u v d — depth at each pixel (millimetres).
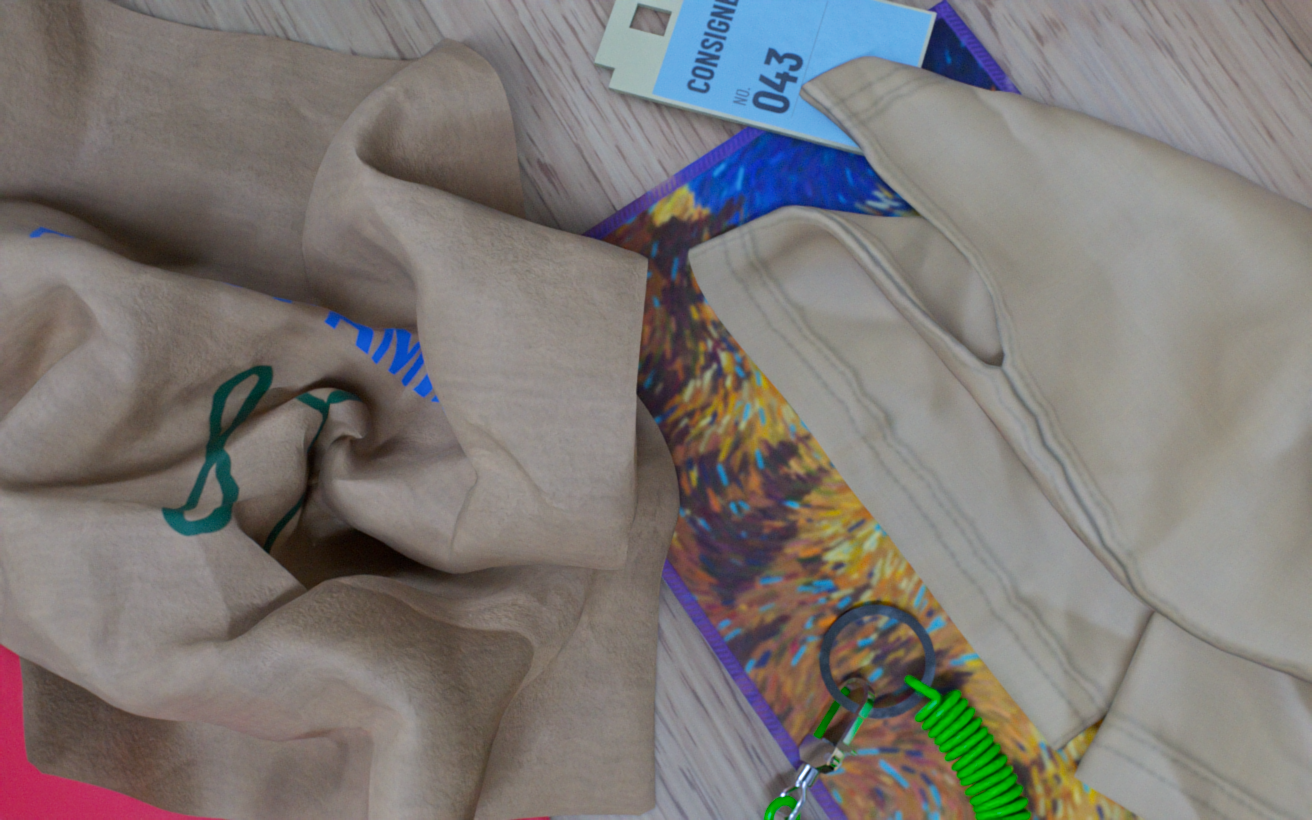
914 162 376
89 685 302
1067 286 368
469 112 345
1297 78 396
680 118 396
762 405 375
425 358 317
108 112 392
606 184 392
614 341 303
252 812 352
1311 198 389
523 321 304
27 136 382
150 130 391
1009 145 376
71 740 321
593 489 301
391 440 360
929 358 370
